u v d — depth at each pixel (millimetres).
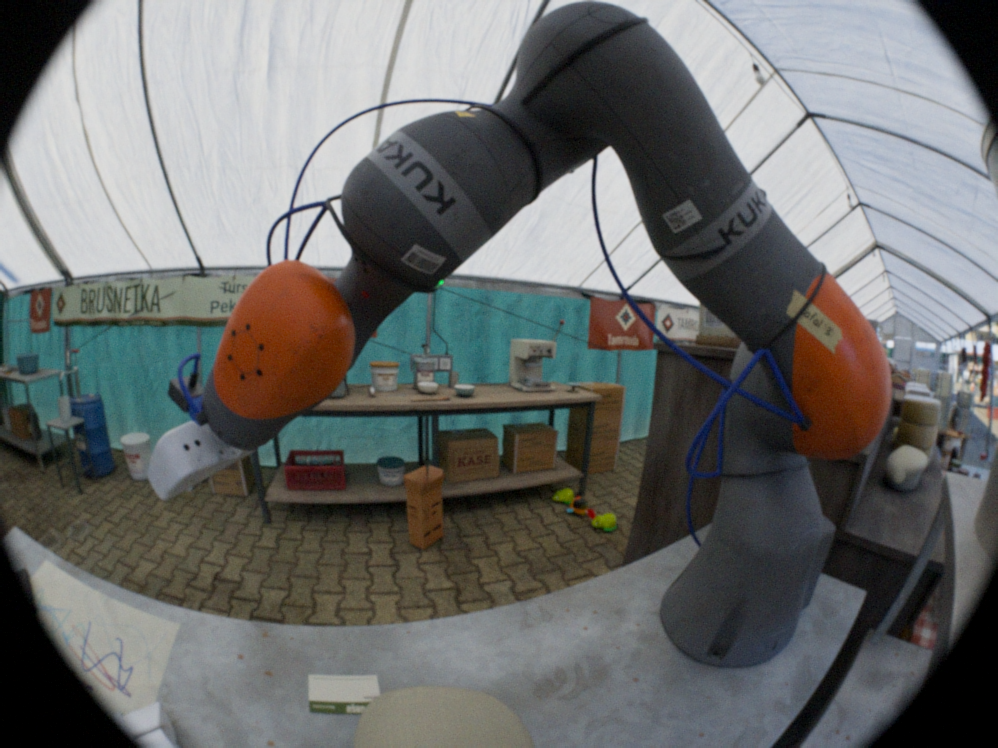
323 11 800
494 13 1033
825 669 141
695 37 1076
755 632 235
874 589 244
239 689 154
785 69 1072
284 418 280
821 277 216
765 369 272
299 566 1338
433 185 228
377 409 1846
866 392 185
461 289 2927
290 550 1446
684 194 240
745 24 886
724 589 288
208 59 749
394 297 338
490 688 260
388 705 145
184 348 2004
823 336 209
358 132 1482
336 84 1178
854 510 401
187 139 1079
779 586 242
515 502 2388
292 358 239
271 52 891
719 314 291
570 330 3392
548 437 2548
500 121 273
